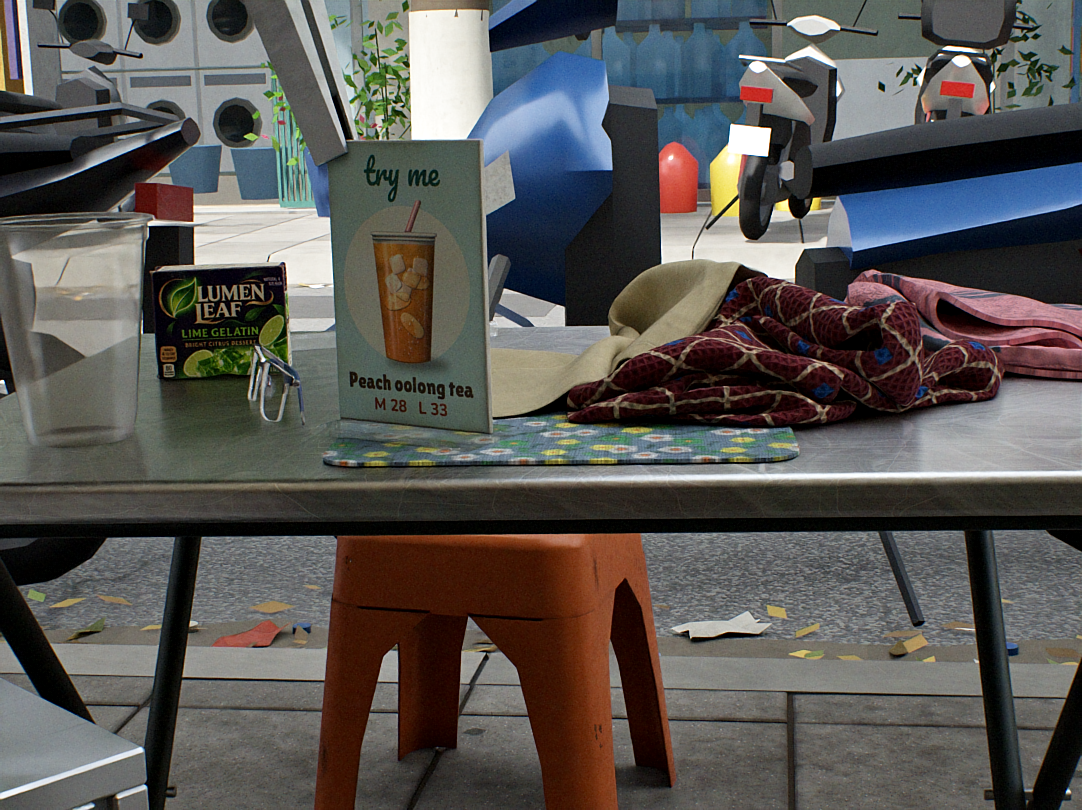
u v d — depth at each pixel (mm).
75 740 695
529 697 1548
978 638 1140
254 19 878
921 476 792
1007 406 945
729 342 914
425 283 872
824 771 1823
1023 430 881
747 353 903
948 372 949
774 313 981
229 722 2013
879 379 911
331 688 1612
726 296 1096
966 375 970
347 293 901
